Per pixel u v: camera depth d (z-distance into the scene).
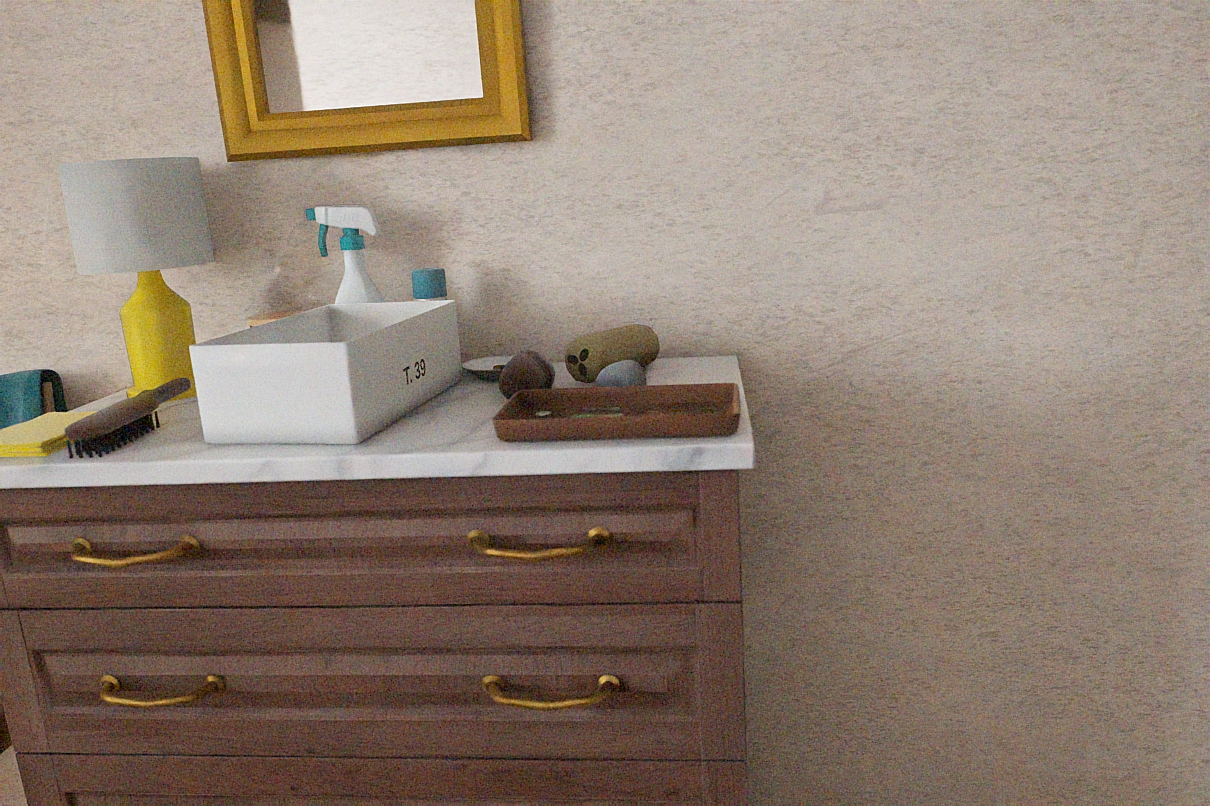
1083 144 1.244
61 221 1.417
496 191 1.339
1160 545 1.363
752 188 1.302
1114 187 1.253
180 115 1.359
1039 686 1.435
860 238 1.303
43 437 1.056
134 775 1.110
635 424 0.947
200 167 1.375
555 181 1.327
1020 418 1.340
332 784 1.084
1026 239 1.281
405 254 1.374
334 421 0.996
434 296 1.297
